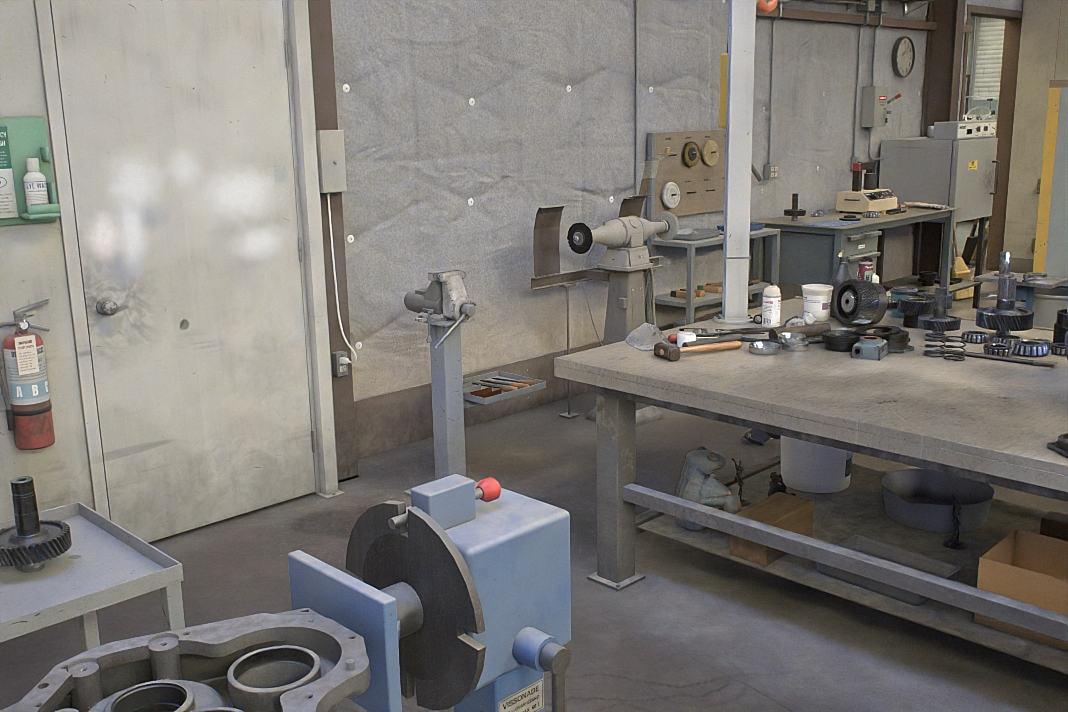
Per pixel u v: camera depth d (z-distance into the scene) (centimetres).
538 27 563.2
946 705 297.2
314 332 452.2
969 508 362.1
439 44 518.4
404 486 478.8
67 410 388.3
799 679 312.1
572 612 356.2
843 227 675.2
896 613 308.7
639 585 375.4
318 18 441.8
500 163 558.5
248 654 151.8
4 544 200.9
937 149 798.4
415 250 527.3
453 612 164.8
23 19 358.1
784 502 358.2
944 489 395.4
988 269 1058.3
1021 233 1025.7
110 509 404.2
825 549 312.8
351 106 489.0
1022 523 372.6
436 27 515.4
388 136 505.4
